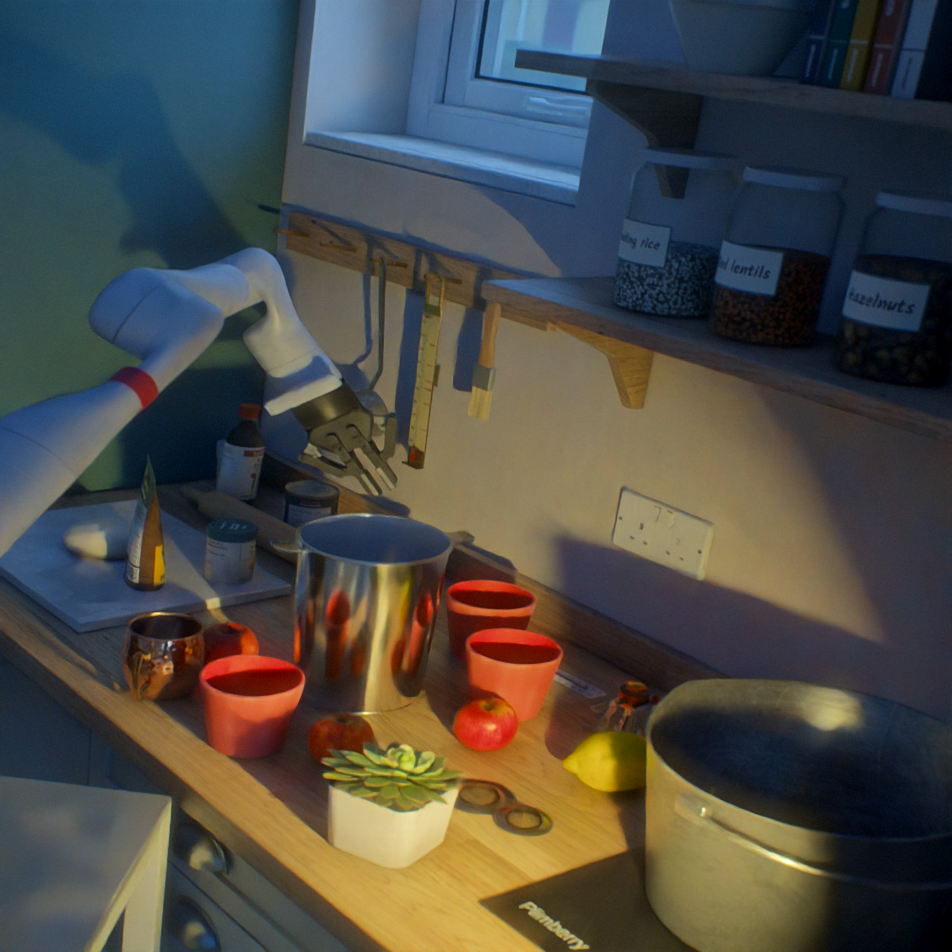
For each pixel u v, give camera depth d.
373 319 2.295
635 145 1.848
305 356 1.809
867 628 1.692
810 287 1.550
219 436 2.532
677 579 1.899
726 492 1.818
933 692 1.639
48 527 2.215
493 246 2.068
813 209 1.602
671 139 1.750
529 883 1.468
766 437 1.760
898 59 1.349
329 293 2.371
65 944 1.343
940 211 1.392
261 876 1.598
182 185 2.316
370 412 1.866
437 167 2.140
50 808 1.555
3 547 1.384
